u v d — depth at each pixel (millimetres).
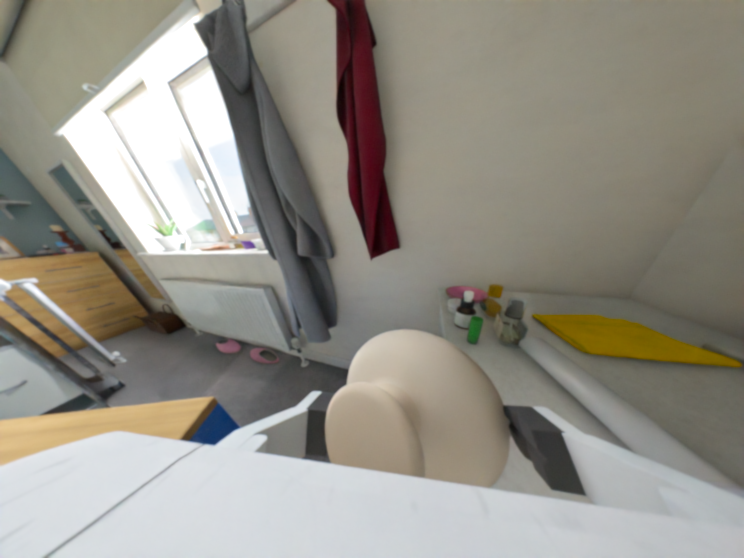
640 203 336
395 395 71
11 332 640
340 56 328
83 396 783
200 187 875
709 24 241
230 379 925
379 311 690
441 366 75
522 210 400
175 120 781
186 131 800
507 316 265
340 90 376
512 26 295
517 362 236
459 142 384
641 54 267
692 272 312
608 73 284
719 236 285
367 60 311
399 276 588
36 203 1292
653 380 199
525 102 327
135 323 1502
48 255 1152
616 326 286
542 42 292
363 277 641
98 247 1401
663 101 279
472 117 359
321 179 527
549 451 50
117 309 1410
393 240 490
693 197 311
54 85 704
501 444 61
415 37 336
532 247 426
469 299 295
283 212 506
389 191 477
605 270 399
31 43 650
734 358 214
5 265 1027
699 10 239
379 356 89
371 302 683
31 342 753
